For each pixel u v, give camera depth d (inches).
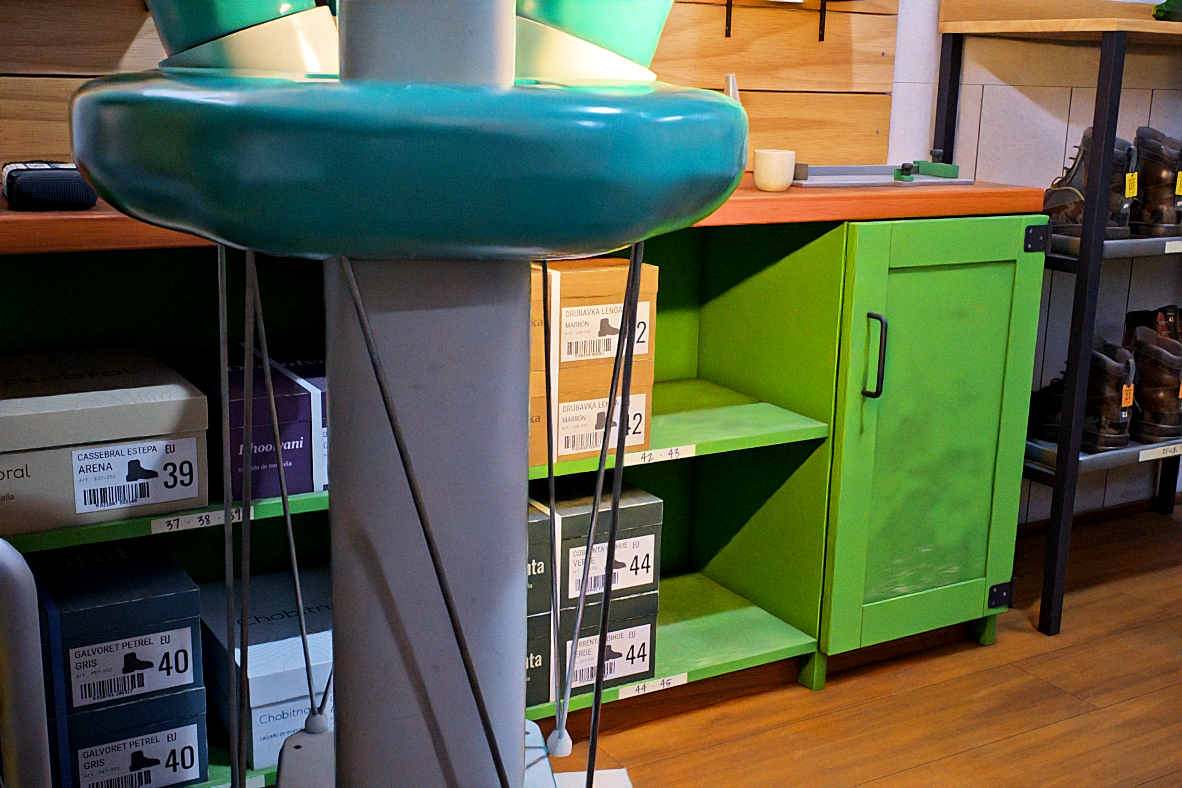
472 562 41.04
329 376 39.84
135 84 36.86
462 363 39.51
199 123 34.91
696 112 38.73
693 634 85.29
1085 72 108.14
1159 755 78.89
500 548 41.28
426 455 39.96
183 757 65.34
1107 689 87.32
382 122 34.54
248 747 67.76
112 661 62.45
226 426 45.35
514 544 41.57
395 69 37.79
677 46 87.17
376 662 41.32
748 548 90.36
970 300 84.30
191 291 74.58
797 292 83.24
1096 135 87.74
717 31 88.48
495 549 41.21
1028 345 87.57
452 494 40.39
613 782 62.10
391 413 37.64
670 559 96.00
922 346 83.03
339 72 38.48
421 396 39.51
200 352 73.16
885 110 97.24
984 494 88.84
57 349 71.62
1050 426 101.08
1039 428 101.81
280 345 75.54
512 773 43.43
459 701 42.03
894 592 86.46
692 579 94.55
